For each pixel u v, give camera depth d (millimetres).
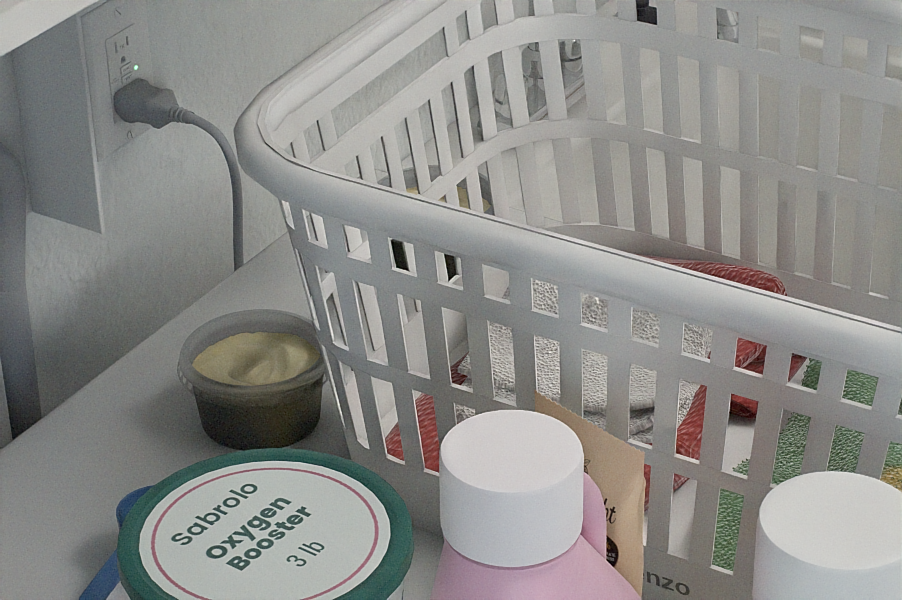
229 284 1604
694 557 1247
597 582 1015
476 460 969
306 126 1333
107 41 1593
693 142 1508
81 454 1433
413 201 1192
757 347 1418
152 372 1510
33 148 1543
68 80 1493
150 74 1648
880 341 1073
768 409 1152
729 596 1251
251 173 1248
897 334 1074
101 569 1273
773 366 1132
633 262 1135
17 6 955
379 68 1391
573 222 1567
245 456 1196
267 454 1197
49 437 1449
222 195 1781
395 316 1259
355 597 1095
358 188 1206
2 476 1414
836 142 1455
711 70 1483
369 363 1294
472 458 970
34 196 1566
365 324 1555
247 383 1427
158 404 1478
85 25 1571
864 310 1487
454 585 991
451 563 992
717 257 1530
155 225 1714
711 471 1200
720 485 1202
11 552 1349
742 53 1466
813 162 2251
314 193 1215
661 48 1496
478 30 1485
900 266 1463
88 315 1671
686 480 1368
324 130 1350
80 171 1529
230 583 1108
